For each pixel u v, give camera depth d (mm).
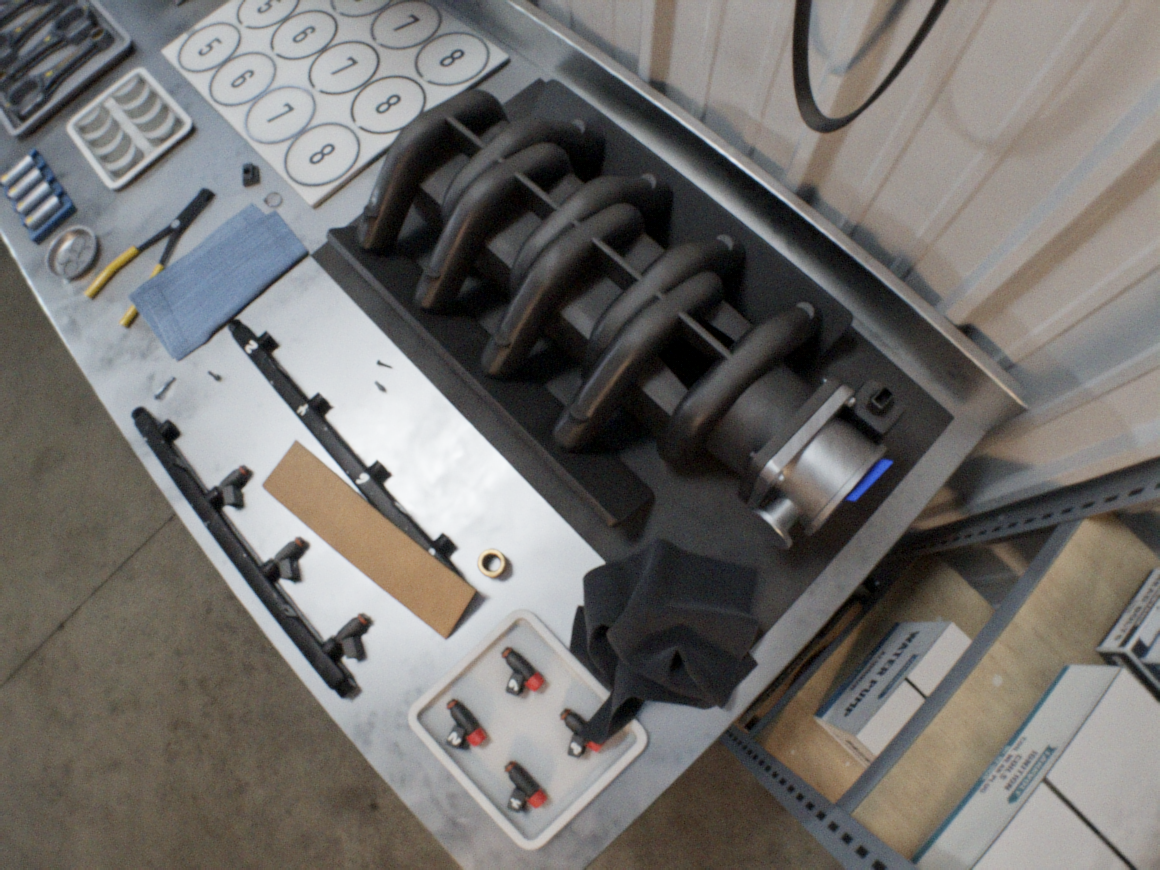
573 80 854
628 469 713
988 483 856
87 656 1566
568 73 850
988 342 676
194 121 897
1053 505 734
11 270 1922
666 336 608
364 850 1424
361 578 703
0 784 1467
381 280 731
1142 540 674
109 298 817
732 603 676
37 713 1523
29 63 951
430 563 678
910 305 677
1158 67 355
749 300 753
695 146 765
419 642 682
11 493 1701
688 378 721
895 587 1050
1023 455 756
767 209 750
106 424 1750
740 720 1388
